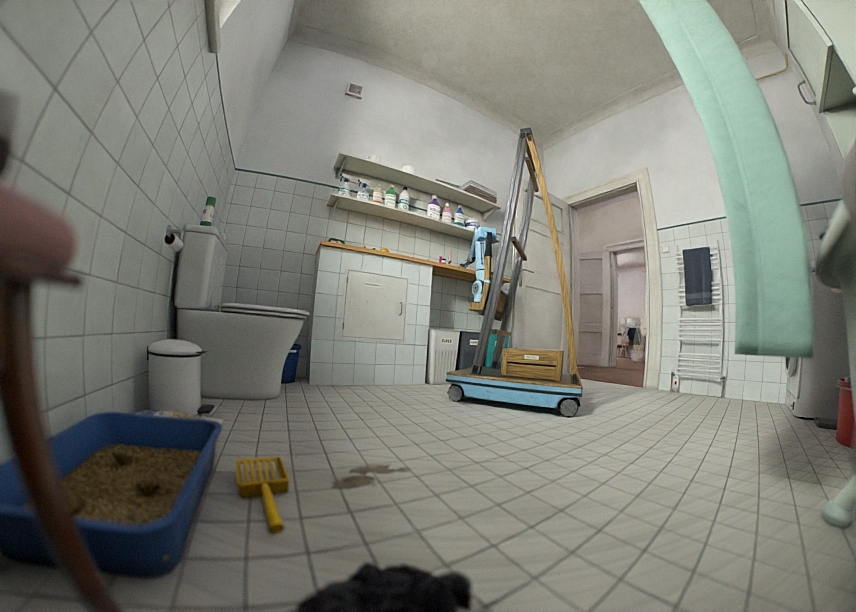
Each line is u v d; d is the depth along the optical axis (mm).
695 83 429
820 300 691
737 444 688
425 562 370
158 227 752
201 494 406
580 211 4992
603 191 2613
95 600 75
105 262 466
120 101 330
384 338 1969
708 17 301
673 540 338
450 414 1325
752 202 347
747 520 303
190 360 779
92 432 366
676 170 1892
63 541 72
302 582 290
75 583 68
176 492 364
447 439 980
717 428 904
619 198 4221
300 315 1313
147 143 522
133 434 465
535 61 2056
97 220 397
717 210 1599
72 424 329
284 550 348
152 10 260
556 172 3222
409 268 2071
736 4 663
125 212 517
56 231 84
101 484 282
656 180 2090
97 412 437
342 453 780
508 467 753
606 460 760
